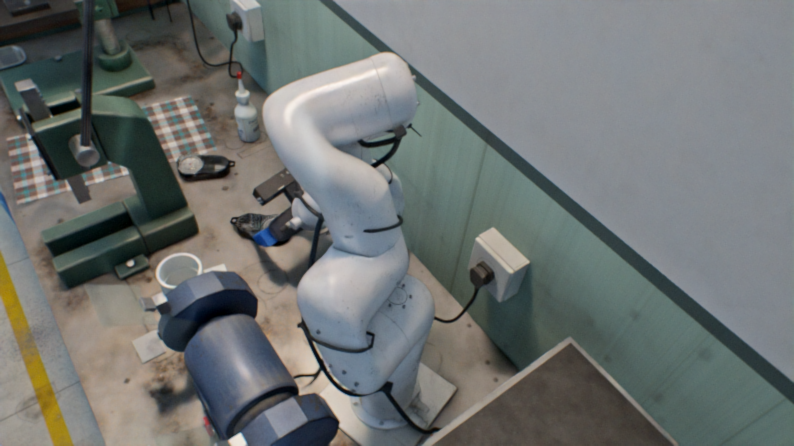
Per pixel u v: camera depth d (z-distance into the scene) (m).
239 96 1.311
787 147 0.502
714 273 0.620
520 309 0.968
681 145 0.586
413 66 0.921
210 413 0.888
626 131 0.635
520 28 0.698
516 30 0.705
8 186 1.255
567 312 0.864
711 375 0.685
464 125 0.876
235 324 0.857
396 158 1.100
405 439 0.944
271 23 1.317
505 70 0.751
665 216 0.641
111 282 1.114
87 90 0.845
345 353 0.672
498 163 0.847
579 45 0.637
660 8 0.543
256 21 1.341
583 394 0.815
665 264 0.670
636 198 0.663
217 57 1.626
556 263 0.836
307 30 1.180
